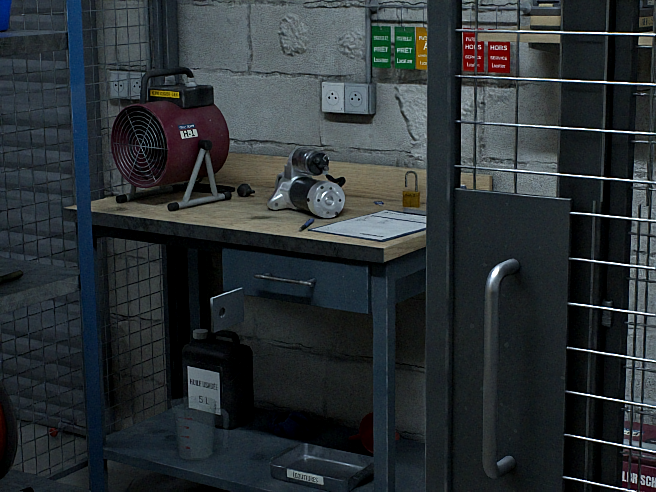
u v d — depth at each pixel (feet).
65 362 14.529
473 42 11.222
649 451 4.727
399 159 12.047
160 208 11.760
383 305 10.314
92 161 13.887
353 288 10.366
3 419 8.016
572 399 4.938
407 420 12.515
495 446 4.862
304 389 13.112
